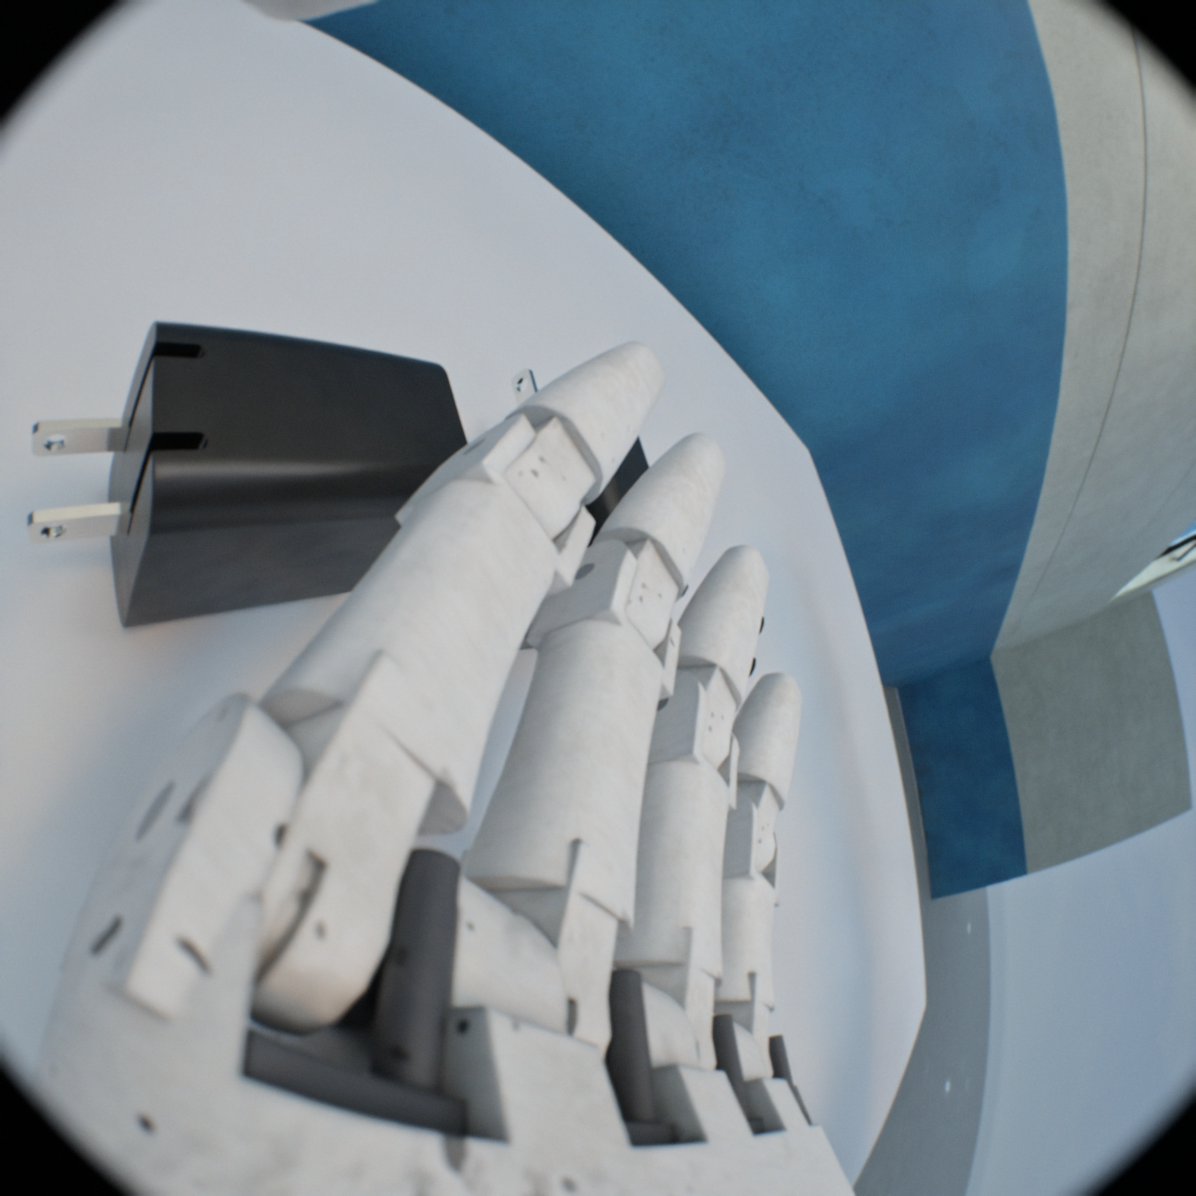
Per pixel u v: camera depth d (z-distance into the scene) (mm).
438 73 236
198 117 85
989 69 204
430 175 184
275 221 111
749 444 425
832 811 312
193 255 88
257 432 52
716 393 401
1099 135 218
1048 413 733
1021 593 2180
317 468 59
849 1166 193
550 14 205
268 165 111
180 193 83
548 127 301
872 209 387
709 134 318
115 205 66
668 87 275
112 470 62
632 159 339
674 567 72
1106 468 965
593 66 253
